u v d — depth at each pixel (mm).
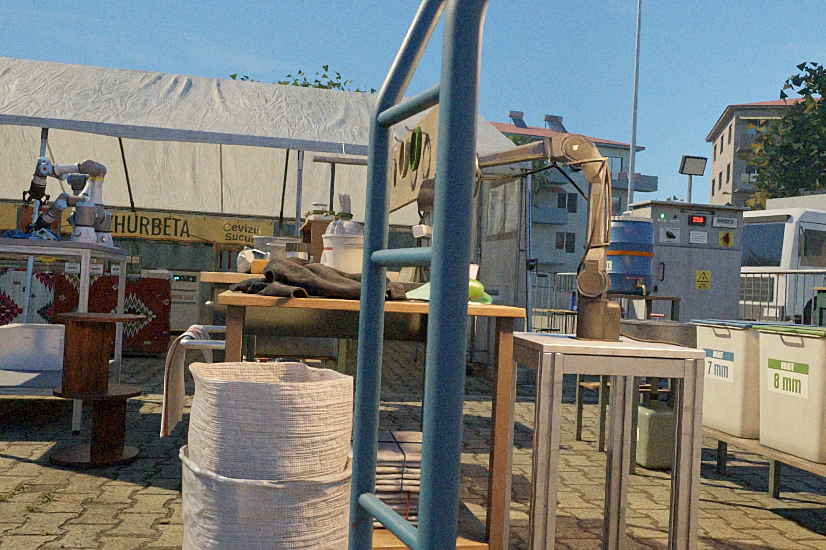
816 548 2564
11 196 10345
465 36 509
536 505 1452
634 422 3489
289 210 10966
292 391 1010
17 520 2438
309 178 10287
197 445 1054
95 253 3931
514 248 7376
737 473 3616
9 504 2596
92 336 3241
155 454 3411
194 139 6334
